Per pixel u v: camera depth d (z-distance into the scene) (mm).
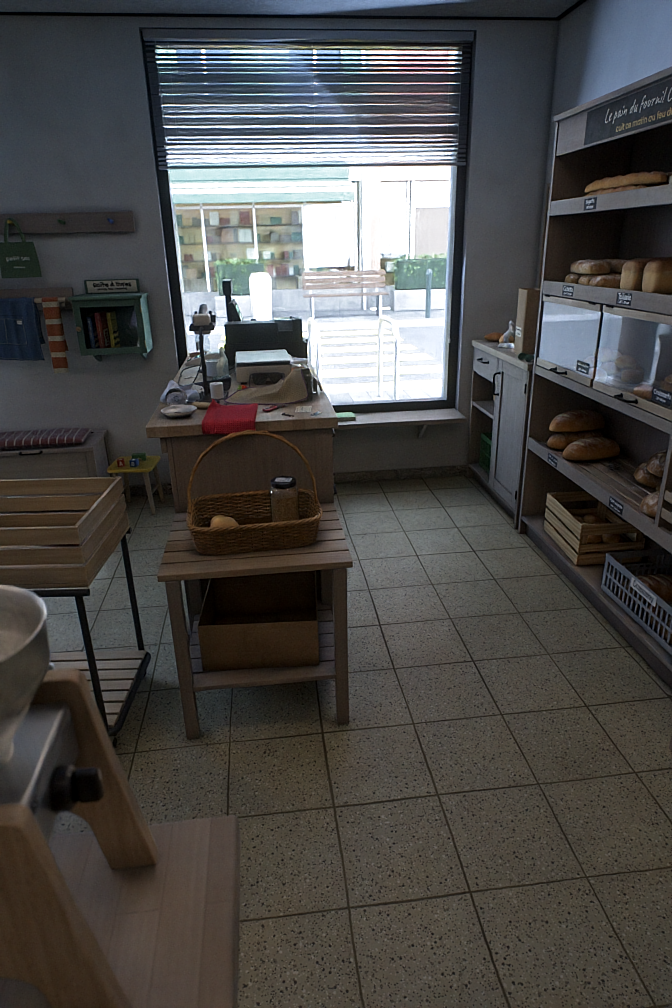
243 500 2191
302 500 2205
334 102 3473
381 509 3827
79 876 635
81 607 1807
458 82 3502
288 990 1372
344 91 3452
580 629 2608
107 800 606
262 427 2194
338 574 1913
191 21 3243
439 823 1756
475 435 4193
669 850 1662
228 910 599
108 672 2238
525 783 1877
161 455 4059
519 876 1604
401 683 2316
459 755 1986
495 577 3025
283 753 2011
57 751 520
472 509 3794
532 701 2209
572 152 2781
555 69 3505
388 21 3341
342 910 1533
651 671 2346
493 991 1360
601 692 2244
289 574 2343
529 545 3332
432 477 4324
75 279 3624
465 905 1538
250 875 1624
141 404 3926
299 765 1963
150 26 3231
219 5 3107
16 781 474
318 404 2390
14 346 3582
